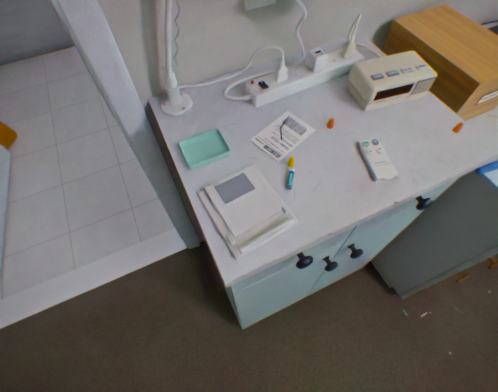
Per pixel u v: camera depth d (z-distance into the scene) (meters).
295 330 1.181
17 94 1.958
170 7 0.464
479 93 0.655
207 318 1.210
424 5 0.805
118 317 1.218
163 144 0.791
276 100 0.647
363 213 0.498
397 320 1.194
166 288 1.276
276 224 0.482
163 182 0.896
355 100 0.643
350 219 0.493
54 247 1.384
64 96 1.939
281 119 0.613
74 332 1.190
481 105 0.717
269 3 0.603
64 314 1.227
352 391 1.071
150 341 1.169
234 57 0.674
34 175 1.606
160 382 1.096
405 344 1.148
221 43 0.632
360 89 0.611
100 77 0.567
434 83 0.713
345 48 0.652
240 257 0.455
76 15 0.471
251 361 1.127
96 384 1.096
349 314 1.209
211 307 1.232
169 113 0.625
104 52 0.531
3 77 2.054
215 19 0.586
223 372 1.109
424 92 0.629
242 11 0.597
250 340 1.164
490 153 0.560
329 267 0.688
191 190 0.528
